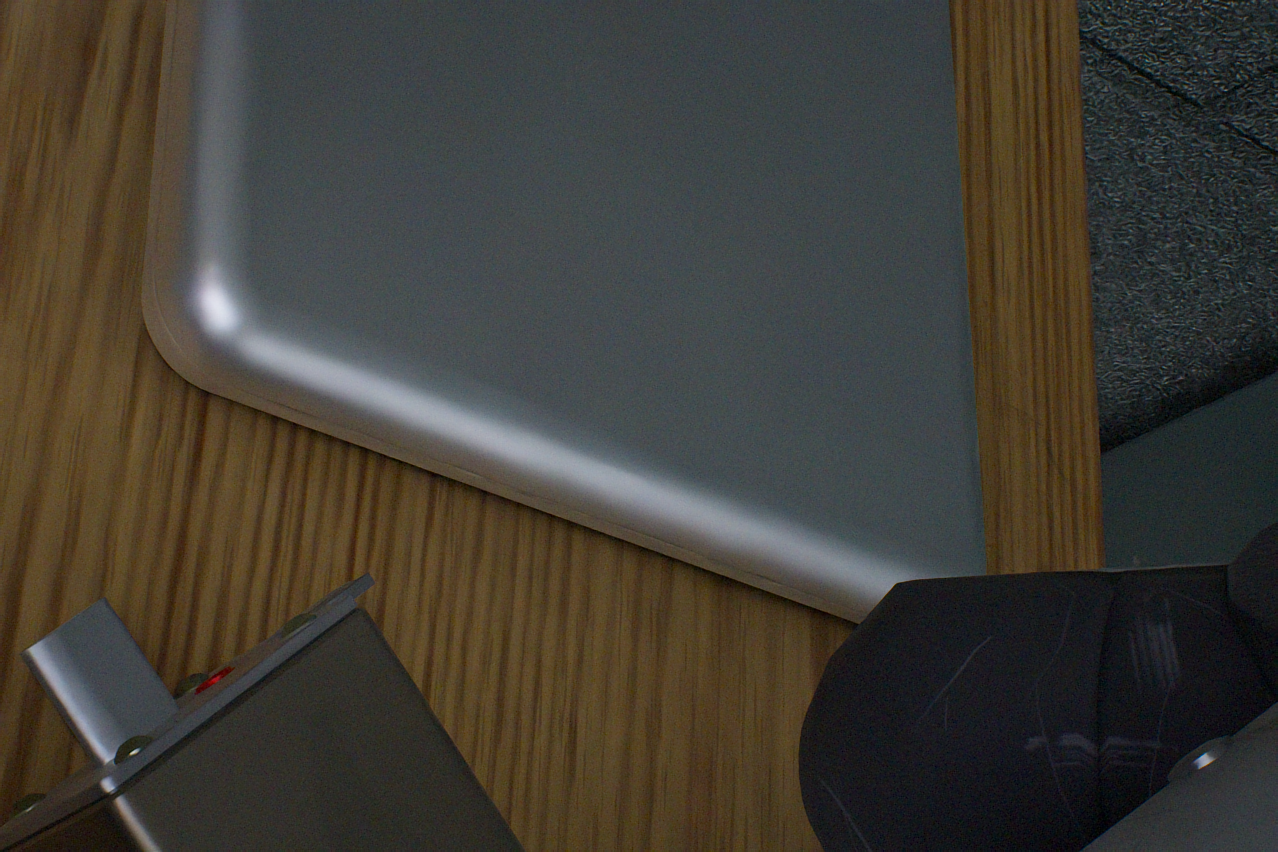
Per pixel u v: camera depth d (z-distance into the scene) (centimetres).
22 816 32.1
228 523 36.3
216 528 36.1
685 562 41.3
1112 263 81.4
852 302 43.0
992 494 46.5
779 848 40.4
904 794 17.1
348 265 36.7
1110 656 16.8
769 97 43.5
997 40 51.4
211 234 35.6
